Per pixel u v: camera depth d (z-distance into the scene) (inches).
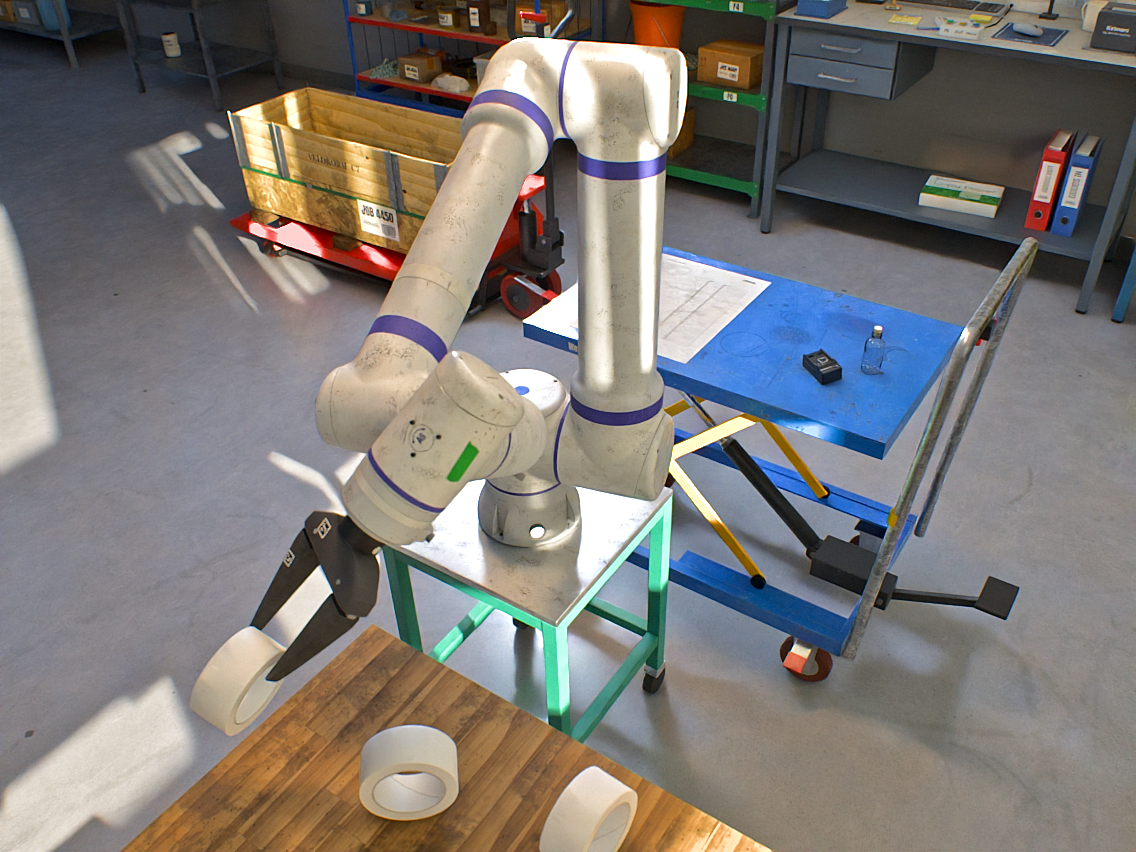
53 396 131.49
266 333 143.57
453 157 150.83
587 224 55.95
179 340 142.68
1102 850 74.87
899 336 81.11
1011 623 94.19
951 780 80.47
